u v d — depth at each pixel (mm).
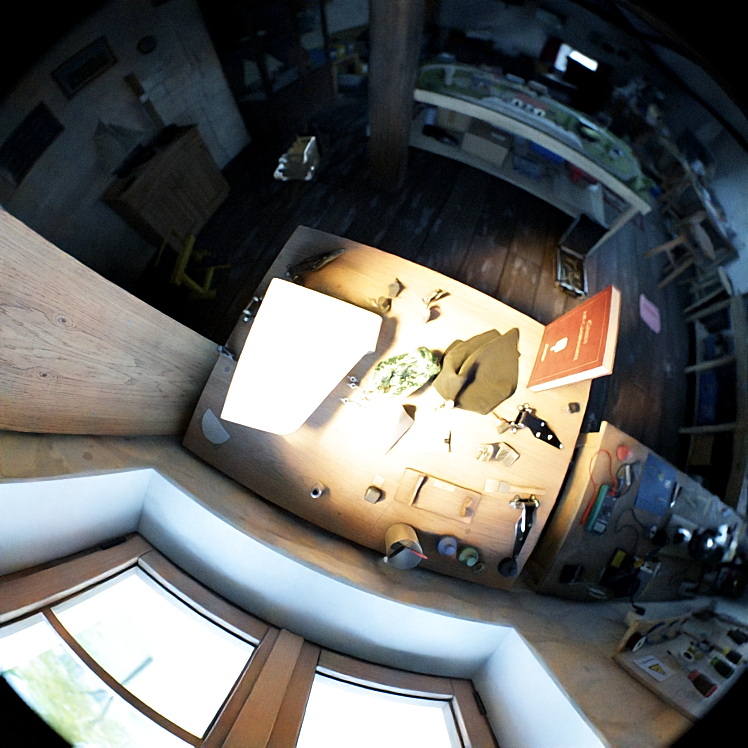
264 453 632
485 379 651
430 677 367
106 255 1267
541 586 606
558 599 601
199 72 890
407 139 1340
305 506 612
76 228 918
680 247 1601
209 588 433
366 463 628
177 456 590
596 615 477
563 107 1045
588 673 215
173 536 454
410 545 591
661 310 1611
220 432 640
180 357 585
